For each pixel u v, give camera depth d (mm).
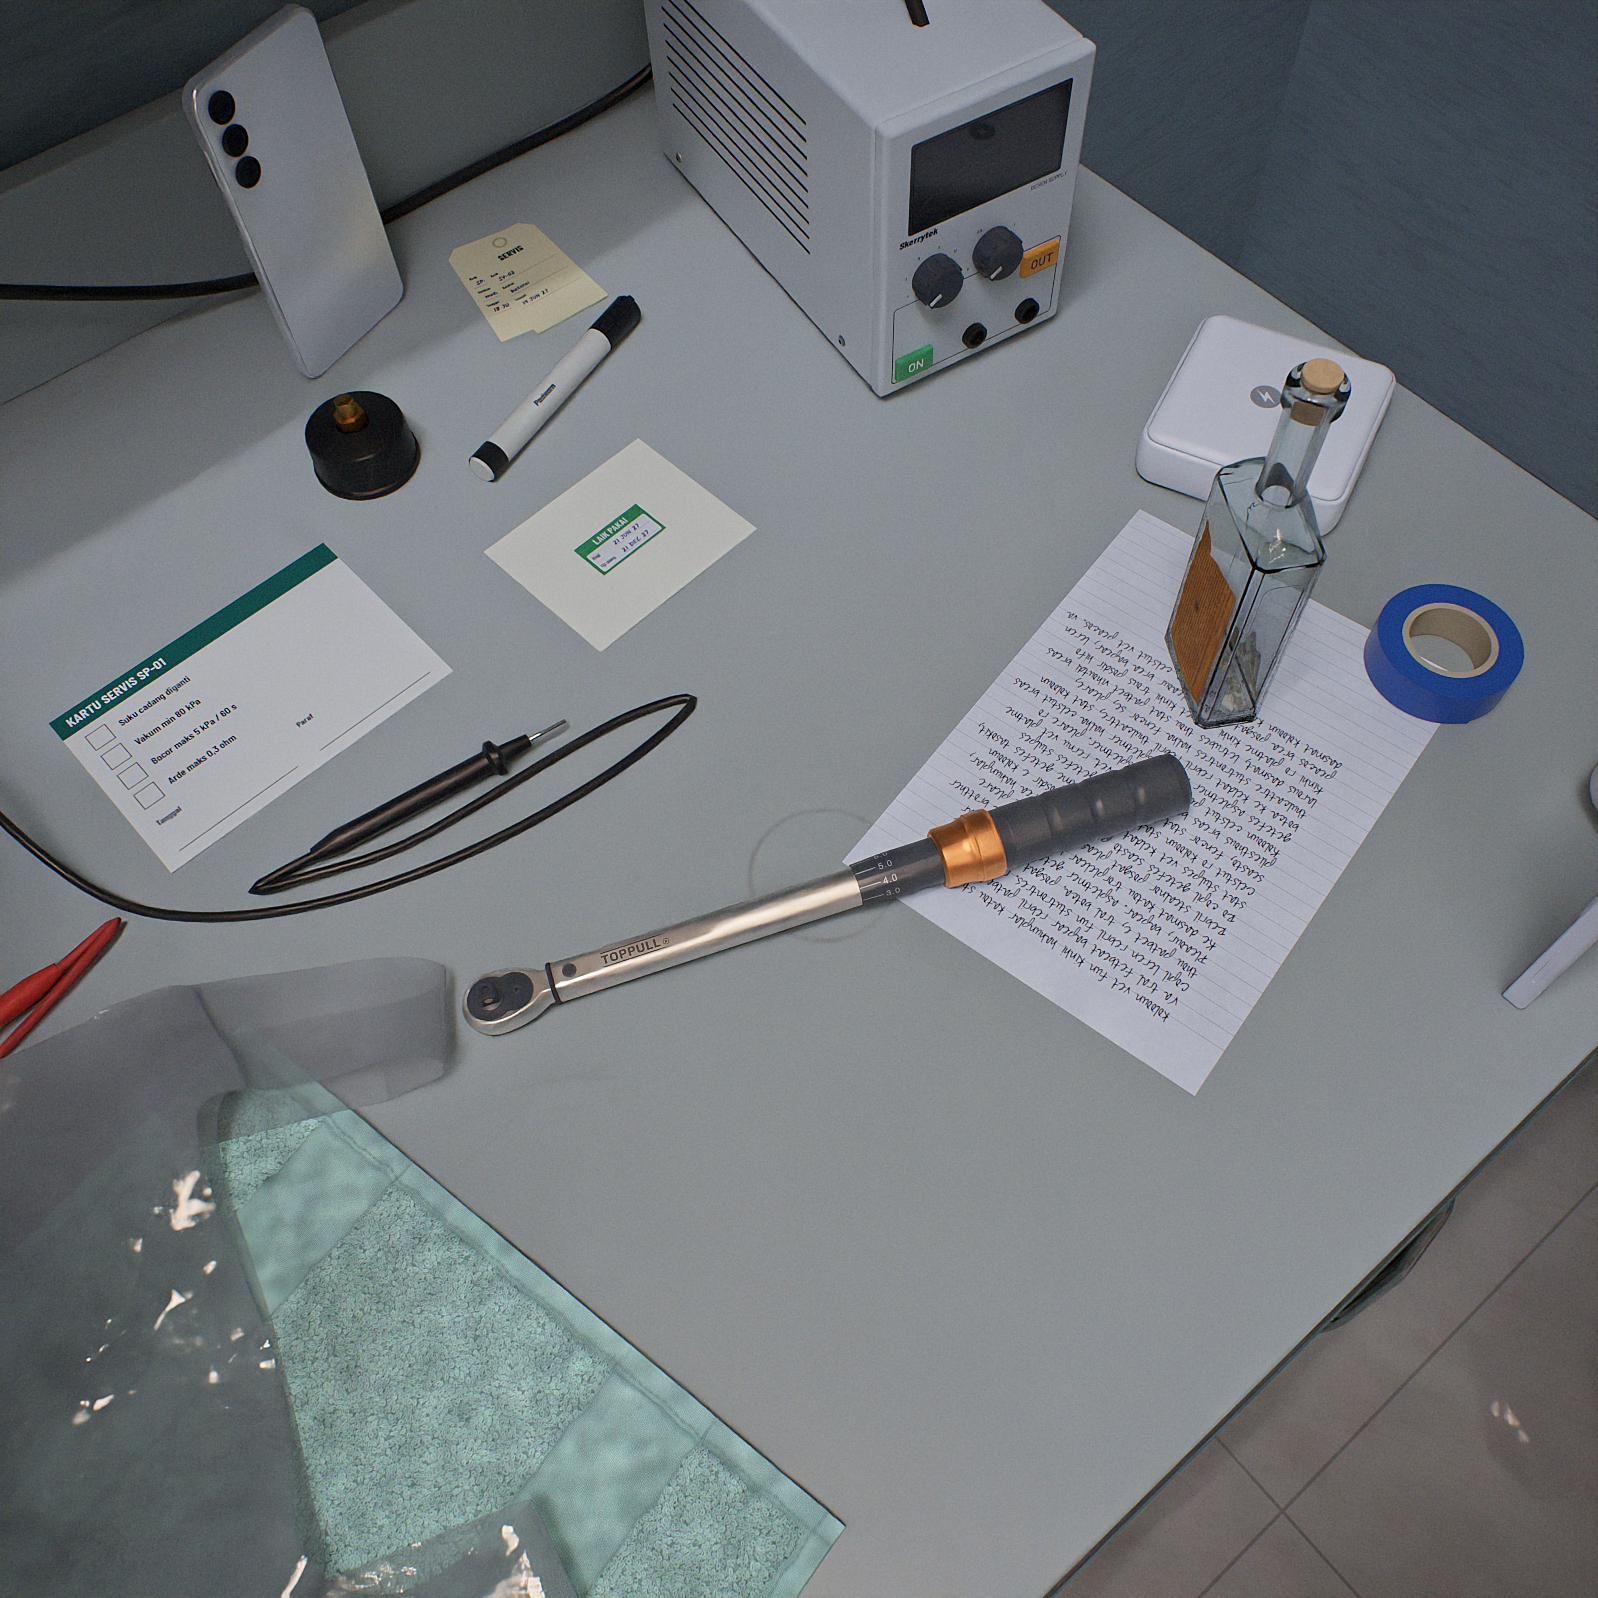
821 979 588
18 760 650
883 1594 480
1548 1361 1351
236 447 739
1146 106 1286
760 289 785
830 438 731
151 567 702
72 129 714
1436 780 625
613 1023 581
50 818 634
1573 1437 1319
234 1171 551
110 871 621
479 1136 560
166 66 723
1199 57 1288
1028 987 583
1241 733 638
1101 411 735
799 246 730
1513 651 633
